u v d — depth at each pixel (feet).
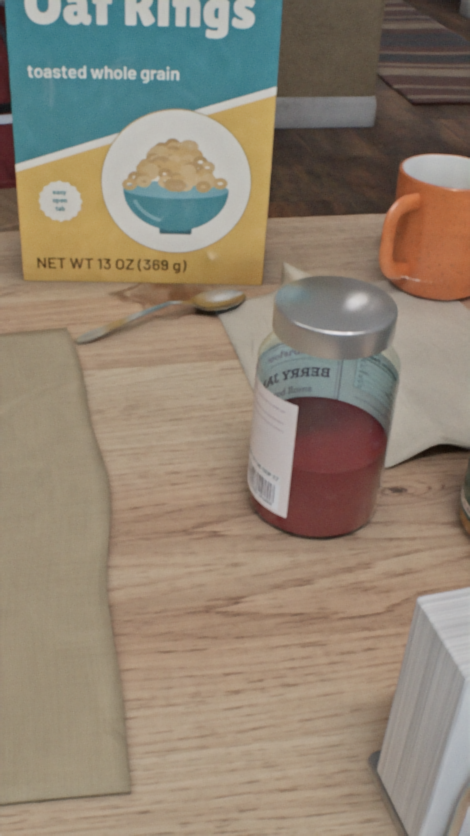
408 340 2.386
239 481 1.905
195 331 2.393
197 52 2.259
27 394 2.108
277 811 1.303
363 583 1.678
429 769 1.170
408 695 1.207
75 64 2.271
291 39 11.061
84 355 2.283
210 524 1.796
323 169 10.461
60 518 1.780
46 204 2.471
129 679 1.487
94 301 2.508
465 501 1.771
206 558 1.720
